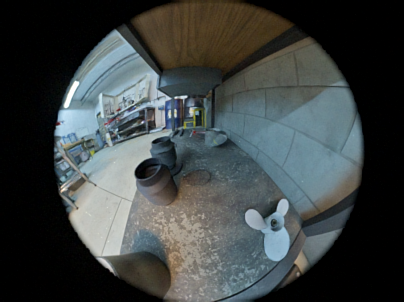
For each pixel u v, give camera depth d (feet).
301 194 0.264
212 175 1.050
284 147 0.705
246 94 1.262
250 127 1.511
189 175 1.032
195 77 1.136
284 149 0.708
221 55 0.479
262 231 0.241
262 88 0.753
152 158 0.604
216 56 0.527
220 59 0.620
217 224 0.438
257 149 1.387
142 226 0.215
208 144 1.868
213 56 0.532
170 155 0.950
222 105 2.725
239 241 0.228
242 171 1.104
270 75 0.399
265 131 1.091
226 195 0.754
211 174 1.067
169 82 1.037
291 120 0.471
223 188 0.848
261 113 1.064
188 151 1.635
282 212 0.289
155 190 0.399
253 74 0.712
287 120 0.545
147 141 3.628
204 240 0.276
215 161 1.343
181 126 6.619
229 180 0.961
